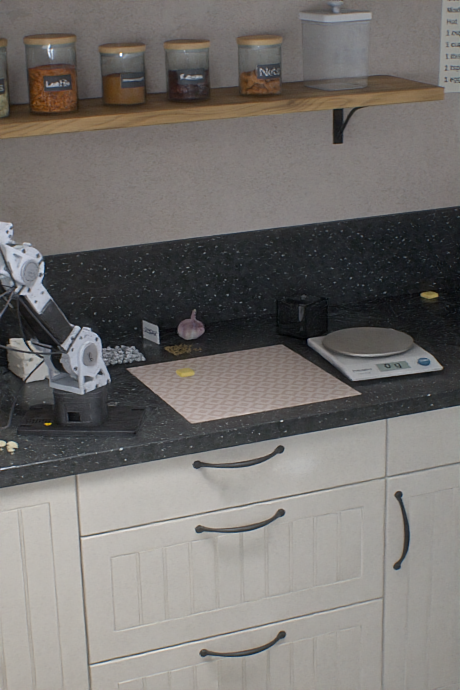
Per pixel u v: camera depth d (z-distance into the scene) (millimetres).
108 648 2564
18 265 2283
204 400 2635
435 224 3255
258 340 2978
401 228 3223
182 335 2978
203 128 2977
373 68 3089
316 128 3080
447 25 3127
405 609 2807
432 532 2775
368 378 2710
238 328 3062
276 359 2851
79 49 2822
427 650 2864
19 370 2772
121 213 2964
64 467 2396
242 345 2948
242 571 2629
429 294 3245
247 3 2930
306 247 3142
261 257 3106
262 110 2755
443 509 2767
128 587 2541
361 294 3235
